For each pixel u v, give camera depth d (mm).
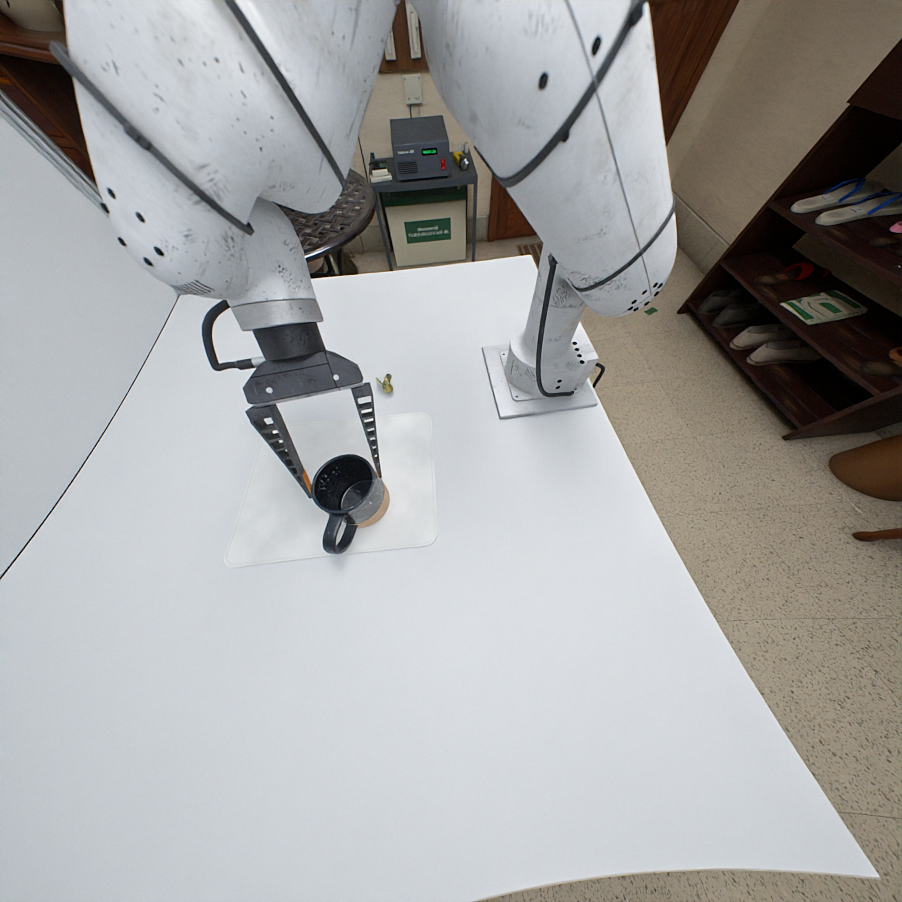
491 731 332
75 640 395
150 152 176
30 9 1176
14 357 474
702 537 1114
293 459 347
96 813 328
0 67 1223
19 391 471
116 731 353
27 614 413
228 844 310
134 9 157
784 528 1127
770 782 320
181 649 382
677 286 1841
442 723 336
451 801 311
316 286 756
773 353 1346
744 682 351
